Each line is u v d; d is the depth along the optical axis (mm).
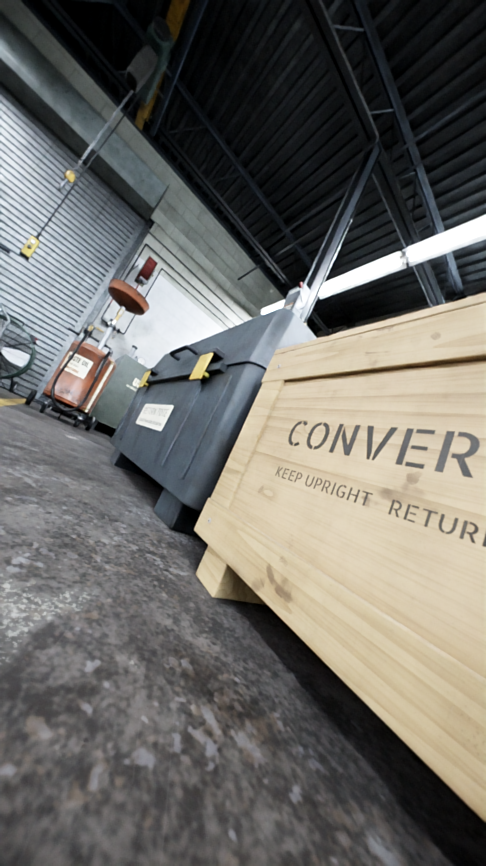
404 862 140
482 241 3183
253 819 131
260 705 207
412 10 1978
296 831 134
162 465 661
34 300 3174
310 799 153
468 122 2404
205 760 149
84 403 2251
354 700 267
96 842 101
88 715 145
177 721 165
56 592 229
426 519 208
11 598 200
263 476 379
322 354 388
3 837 92
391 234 3559
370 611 203
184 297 4278
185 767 141
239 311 4898
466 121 2404
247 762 159
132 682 178
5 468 475
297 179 3460
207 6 2405
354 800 164
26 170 2990
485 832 179
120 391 3287
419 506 216
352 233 3767
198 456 552
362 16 2086
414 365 272
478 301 245
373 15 2093
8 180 2921
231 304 4785
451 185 2866
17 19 2811
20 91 2753
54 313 3303
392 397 278
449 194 2916
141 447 854
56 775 115
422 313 287
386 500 237
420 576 195
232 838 120
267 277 5161
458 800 198
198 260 4338
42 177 3084
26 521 325
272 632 331
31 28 2884
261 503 358
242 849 118
